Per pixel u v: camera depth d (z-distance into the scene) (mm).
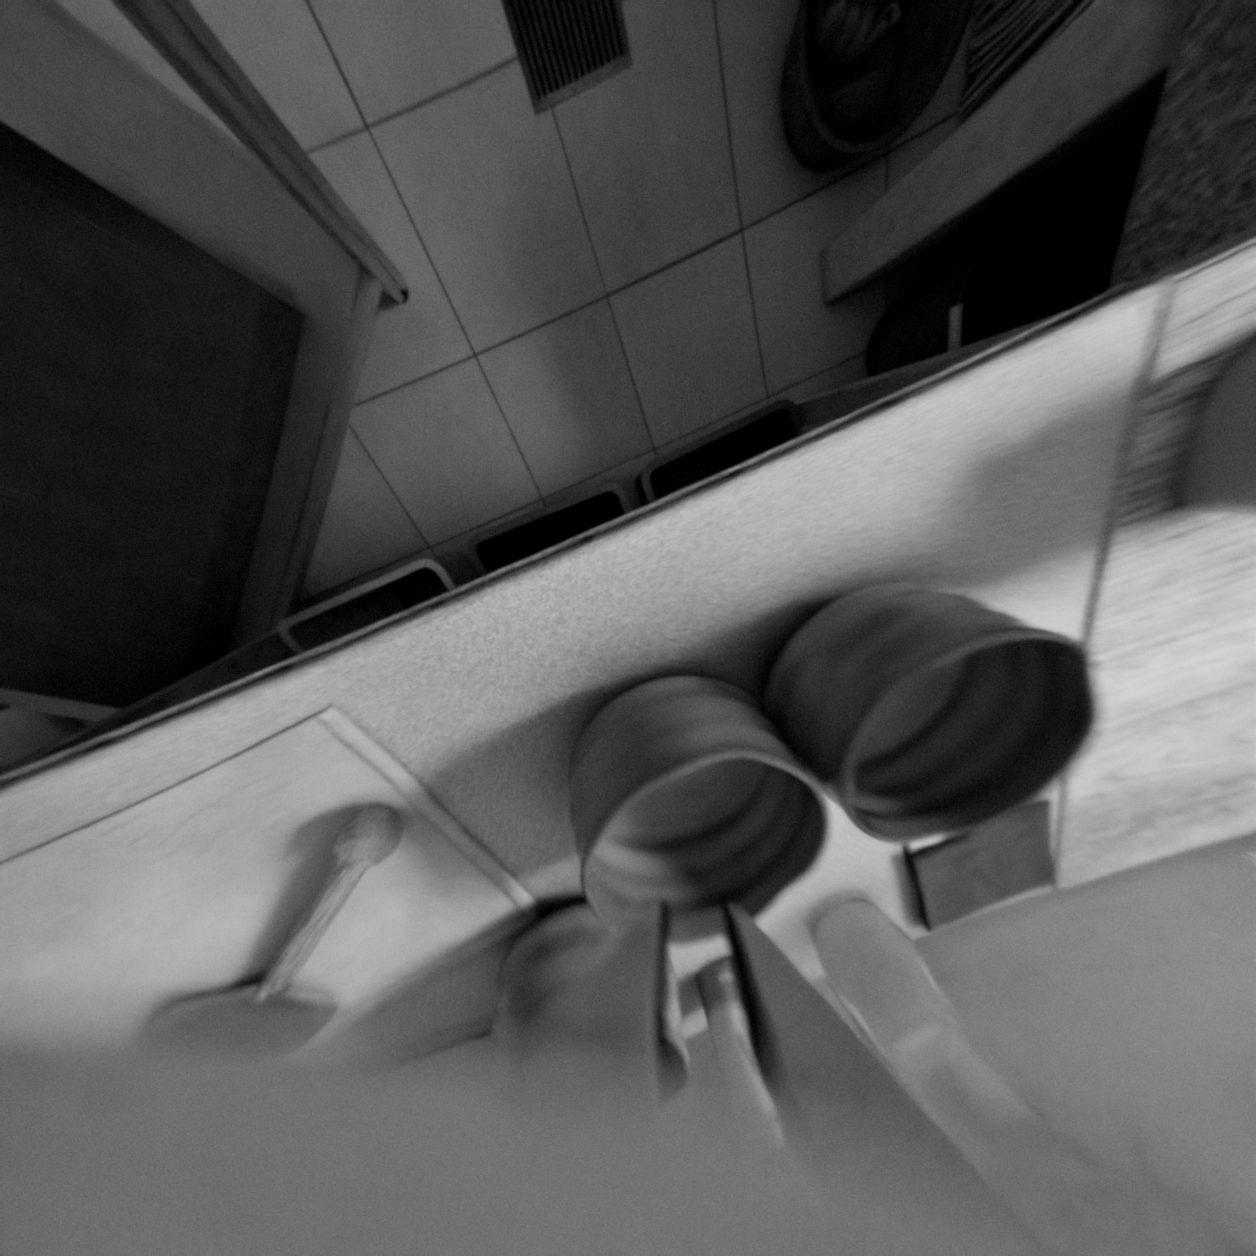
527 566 191
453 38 700
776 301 914
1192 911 359
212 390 618
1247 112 422
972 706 216
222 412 629
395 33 689
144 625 727
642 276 851
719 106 781
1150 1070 307
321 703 187
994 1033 334
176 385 611
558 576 183
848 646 169
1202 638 276
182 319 586
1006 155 579
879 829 182
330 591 988
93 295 568
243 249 640
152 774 187
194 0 657
